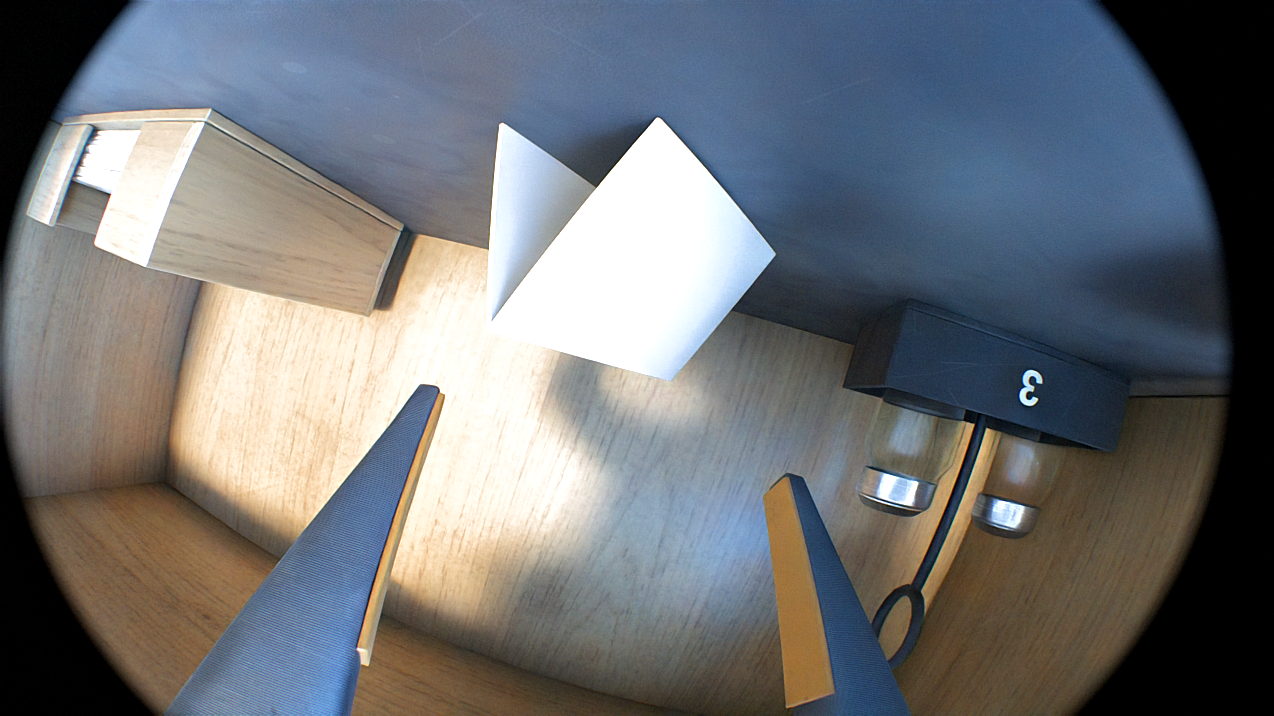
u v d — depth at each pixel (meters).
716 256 0.156
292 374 0.373
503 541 0.343
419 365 0.360
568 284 0.122
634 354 0.162
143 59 0.099
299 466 0.366
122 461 0.327
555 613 0.335
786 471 0.326
